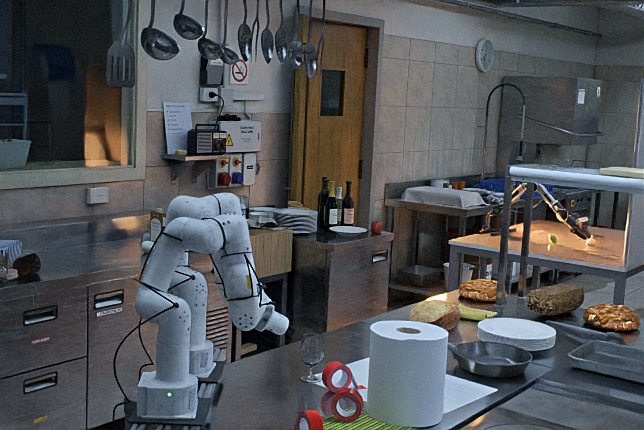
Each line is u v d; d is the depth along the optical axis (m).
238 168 5.354
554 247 5.186
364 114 6.661
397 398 2.165
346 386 2.414
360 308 5.046
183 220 2.162
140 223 4.644
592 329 3.205
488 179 8.290
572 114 7.894
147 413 2.062
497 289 3.490
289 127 5.818
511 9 8.297
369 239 4.996
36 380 3.616
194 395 2.102
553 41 9.191
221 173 5.231
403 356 2.149
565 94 7.917
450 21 7.390
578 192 8.251
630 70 9.975
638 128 4.540
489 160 8.300
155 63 4.820
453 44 7.469
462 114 7.751
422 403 2.166
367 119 6.648
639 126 4.531
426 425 2.180
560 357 2.835
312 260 4.818
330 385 2.389
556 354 2.867
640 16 8.119
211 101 5.150
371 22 6.415
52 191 4.371
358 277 4.989
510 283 7.276
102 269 3.829
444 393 2.439
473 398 2.409
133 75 2.246
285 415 2.219
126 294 3.954
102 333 3.869
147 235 4.469
